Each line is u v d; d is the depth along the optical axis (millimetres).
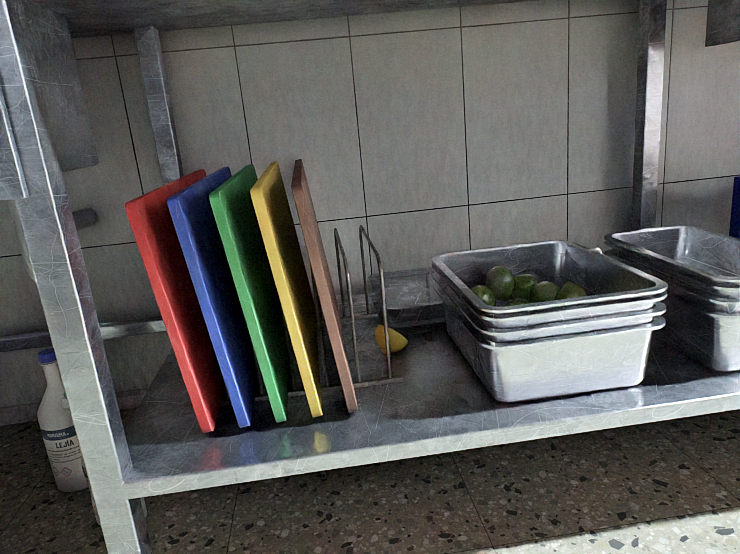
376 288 1197
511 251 1015
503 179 1335
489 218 1356
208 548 872
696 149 1369
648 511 861
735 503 860
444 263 1004
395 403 805
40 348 1318
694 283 806
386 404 805
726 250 935
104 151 1220
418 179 1312
